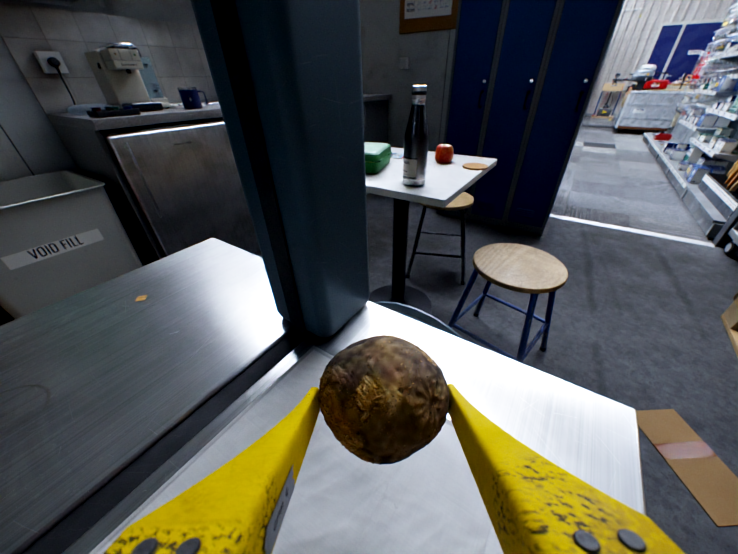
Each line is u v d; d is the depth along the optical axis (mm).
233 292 369
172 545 59
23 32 1286
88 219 1260
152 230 1456
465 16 1841
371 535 169
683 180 2926
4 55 1269
